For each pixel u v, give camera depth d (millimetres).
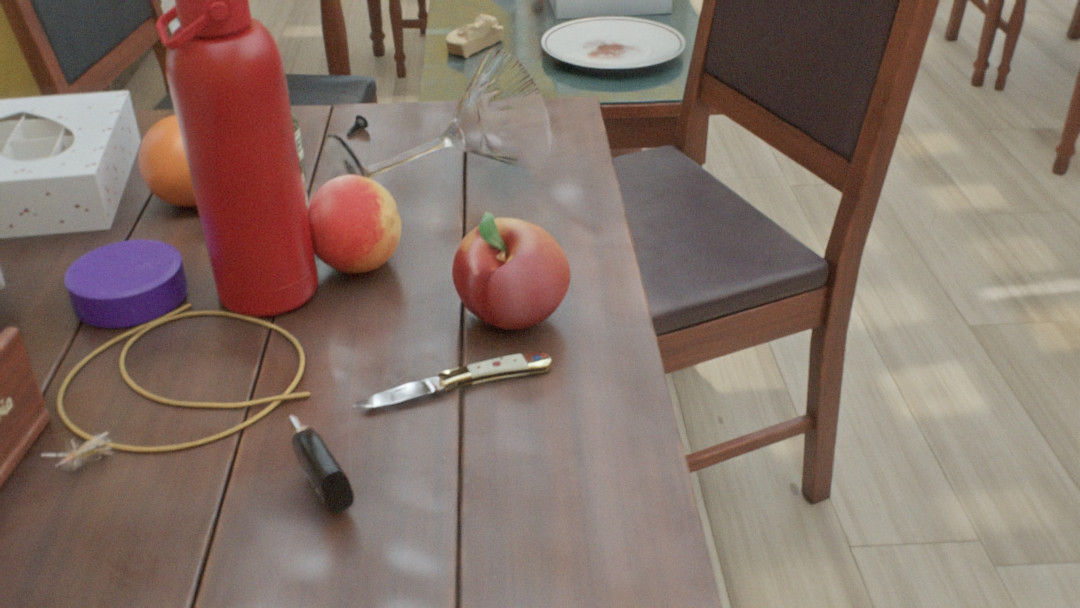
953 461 1717
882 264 2222
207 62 637
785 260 1370
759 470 1704
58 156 850
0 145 885
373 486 603
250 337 727
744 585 1507
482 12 2170
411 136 995
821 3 1335
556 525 577
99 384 685
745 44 1486
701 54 1584
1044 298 2109
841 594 1492
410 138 992
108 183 863
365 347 716
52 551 565
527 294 693
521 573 549
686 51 1973
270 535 573
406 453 626
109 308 725
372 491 600
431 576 548
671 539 567
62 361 711
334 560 557
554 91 1820
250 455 626
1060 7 3573
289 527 578
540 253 695
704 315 1313
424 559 557
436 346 716
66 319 747
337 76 2125
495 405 663
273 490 602
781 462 1719
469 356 706
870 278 2177
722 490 1667
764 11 1439
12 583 547
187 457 626
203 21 628
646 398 667
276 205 700
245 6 646
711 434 1778
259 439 638
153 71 3175
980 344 1985
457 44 1941
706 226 1446
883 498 1648
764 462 1719
